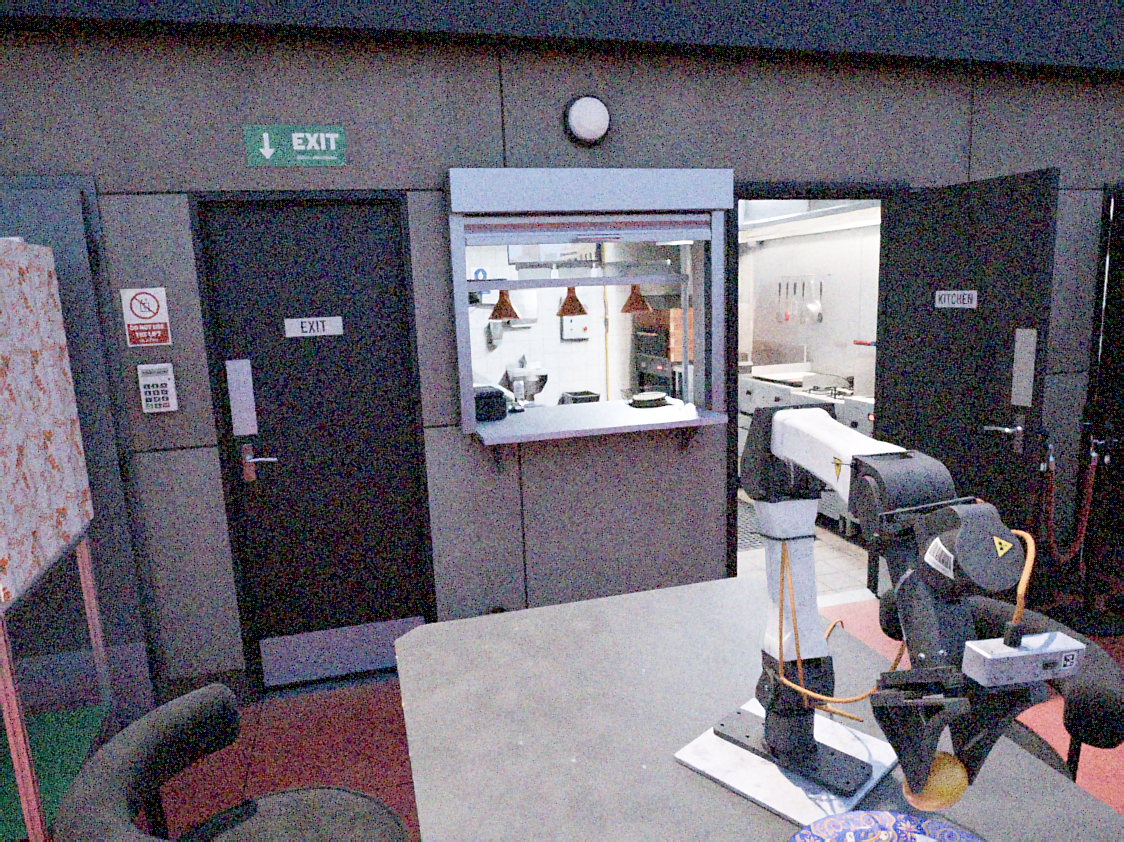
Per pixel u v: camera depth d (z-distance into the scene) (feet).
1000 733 2.044
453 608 10.651
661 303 23.136
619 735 3.411
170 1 7.995
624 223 10.147
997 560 1.881
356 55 9.146
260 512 9.976
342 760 8.763
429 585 10.499
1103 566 13.305
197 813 7.922
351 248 9.738
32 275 7.444
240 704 10.058
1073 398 13.076
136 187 8.749
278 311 9.628
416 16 8.673
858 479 2.253
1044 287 9.102
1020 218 9.325
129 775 3.506
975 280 10.067
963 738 2.134
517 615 4.730
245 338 9.575
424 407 10.077
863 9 10.142
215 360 9.290
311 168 9.221
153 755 3.714
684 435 11.088
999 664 1.761
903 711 2.093
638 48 9.850
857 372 15.178
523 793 3.040
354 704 9.976
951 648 2.009
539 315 24.748
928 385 11.042
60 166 8.509
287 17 8.321
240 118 8.922
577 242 9.950
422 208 9.649
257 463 9.864
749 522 16.854
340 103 9.187
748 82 10.537
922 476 2.175
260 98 8.943
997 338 9.819
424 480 10.236
